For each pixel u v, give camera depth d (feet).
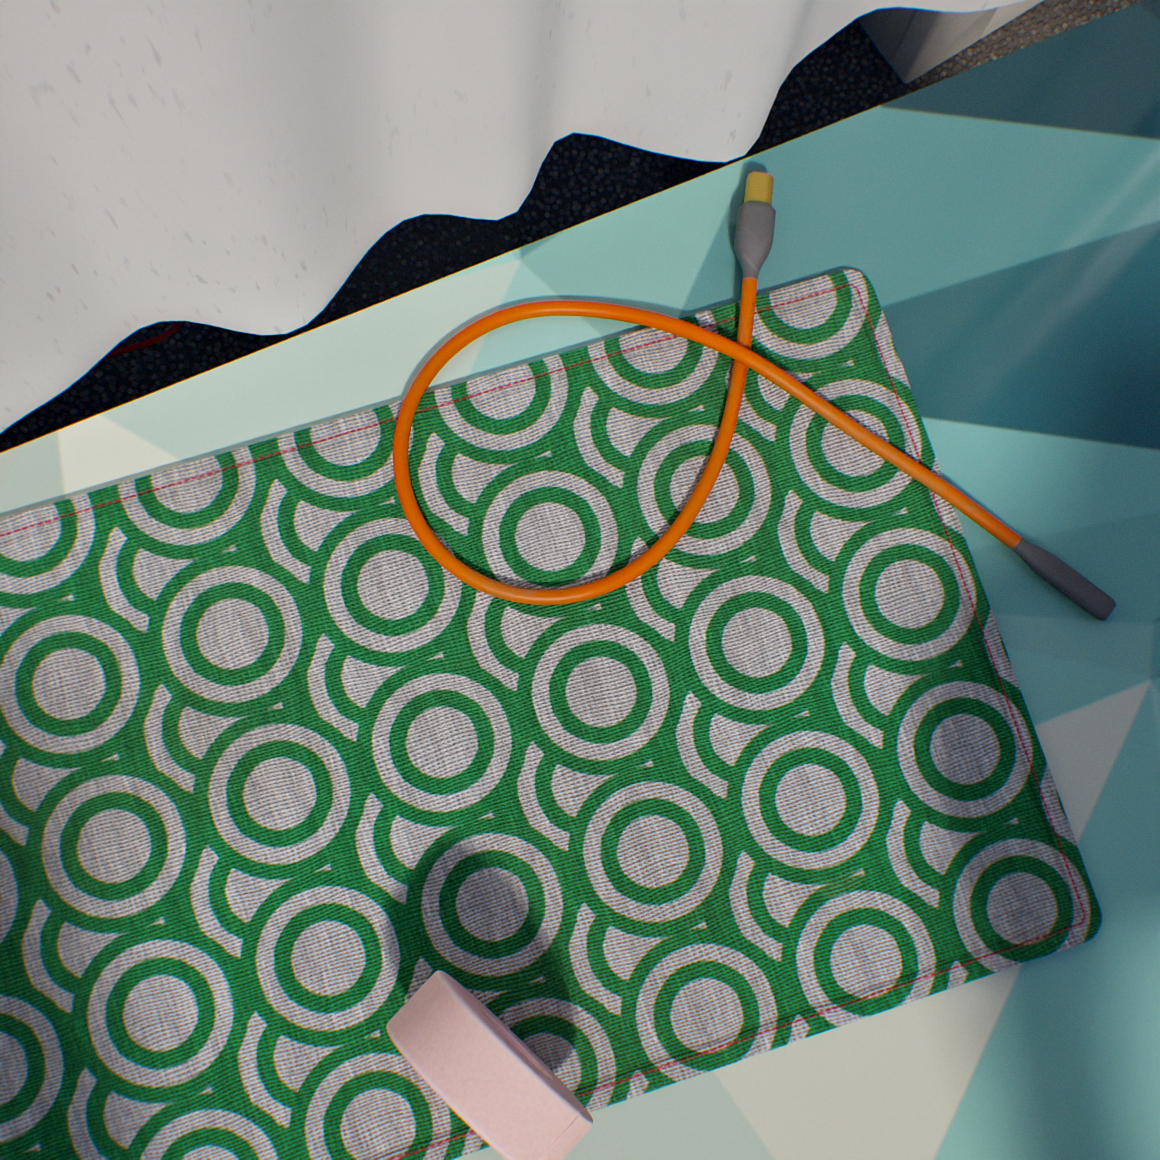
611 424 1.928
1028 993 1.857
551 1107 1.596
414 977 1.812
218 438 1.913
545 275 1.967
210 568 1.875
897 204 2.006
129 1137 1.769
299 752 1.846
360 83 1.587
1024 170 2.022
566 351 1.953
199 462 1.895
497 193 1.899
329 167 1.661
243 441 1.914
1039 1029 1.851
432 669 1.869
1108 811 1.896
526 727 1.864
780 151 2.009
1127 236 2.015
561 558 1.898
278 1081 1.787
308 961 1.809
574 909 1.834
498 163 1.821
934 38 4.838
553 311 1.944
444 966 1.816
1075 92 2.043
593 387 1.934
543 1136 1.602
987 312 1.989
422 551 1.891
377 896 1.825
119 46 1.293
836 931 1.845
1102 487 1.960
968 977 1.844
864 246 1.995
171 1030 1.790
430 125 1.745
